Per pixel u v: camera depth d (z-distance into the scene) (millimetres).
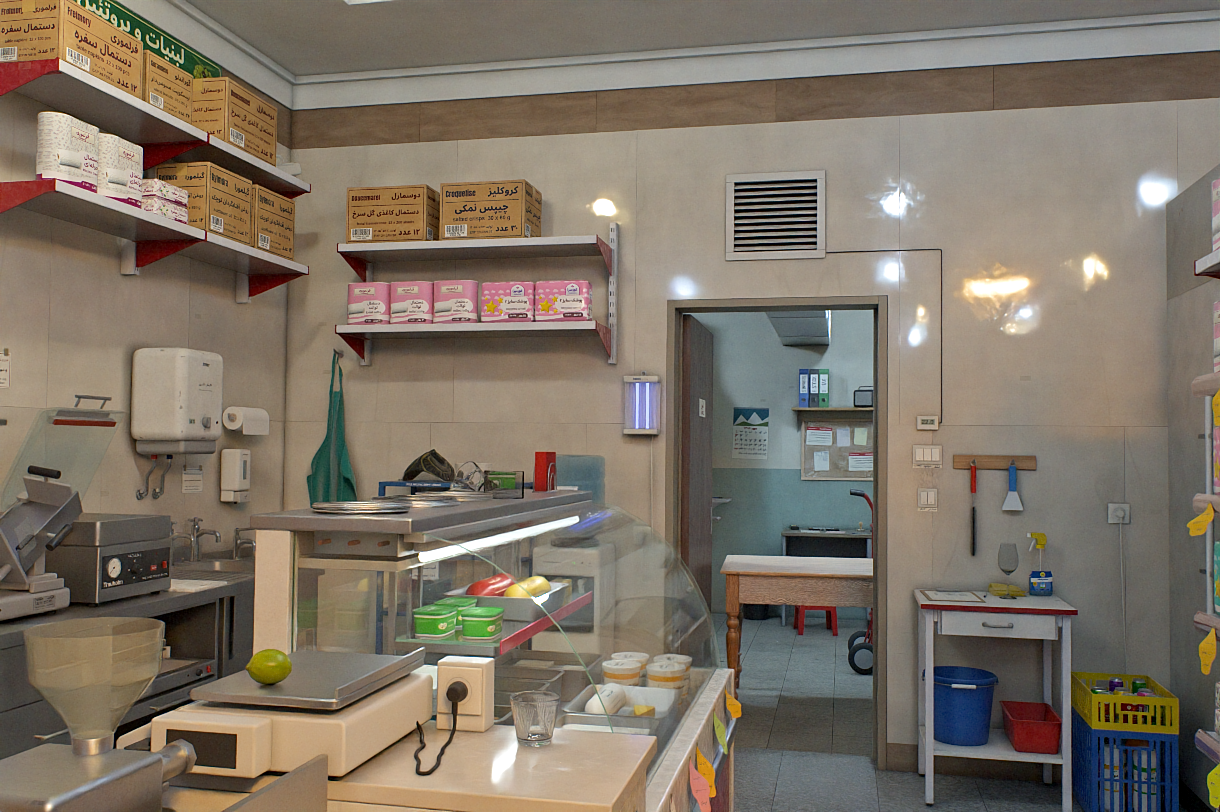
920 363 4669
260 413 4858
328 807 1628
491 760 1746
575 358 5011
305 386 5309
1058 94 4585
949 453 4628
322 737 1616
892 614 4654
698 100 4929
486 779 1645
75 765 1284
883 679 4652
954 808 4147
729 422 9089
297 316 5333
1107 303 4511
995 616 4126
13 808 1163
